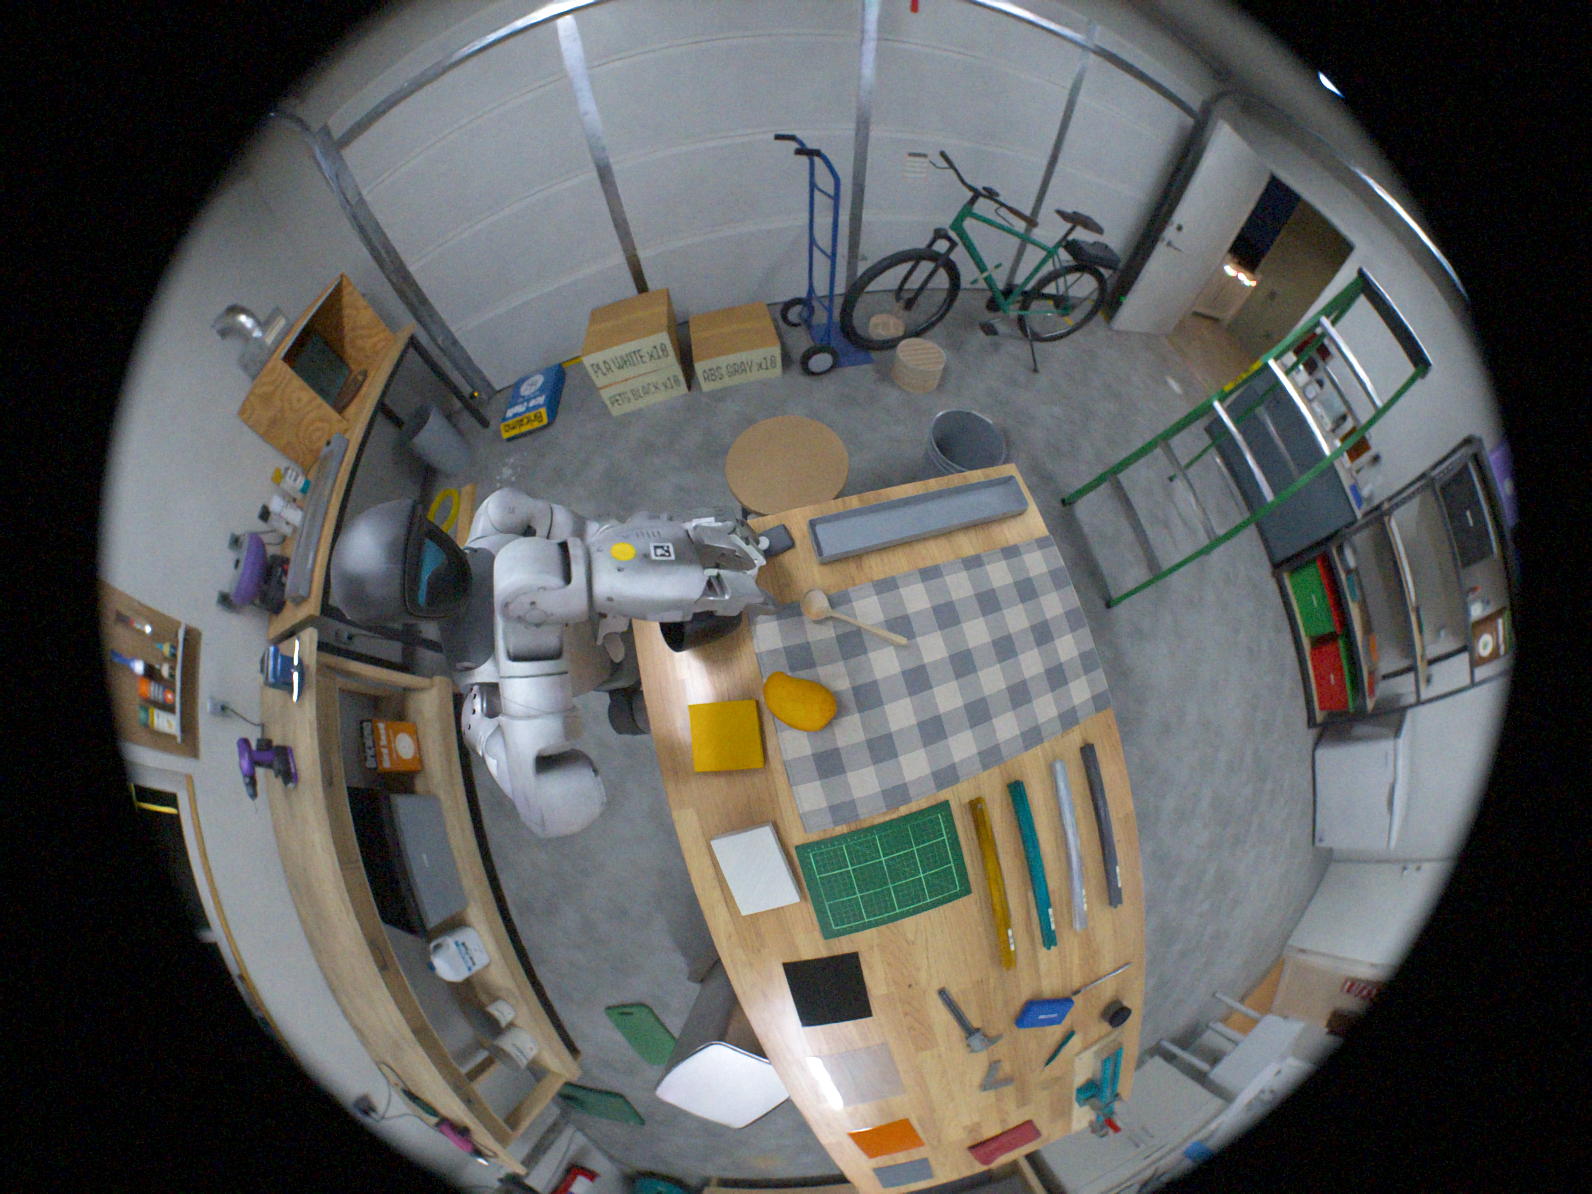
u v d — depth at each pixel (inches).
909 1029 14.71
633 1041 32.46
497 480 69.47
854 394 74.59
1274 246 52.87
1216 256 54.20
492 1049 17.71
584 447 71.28
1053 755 21.41
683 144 42.94
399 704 44.96
